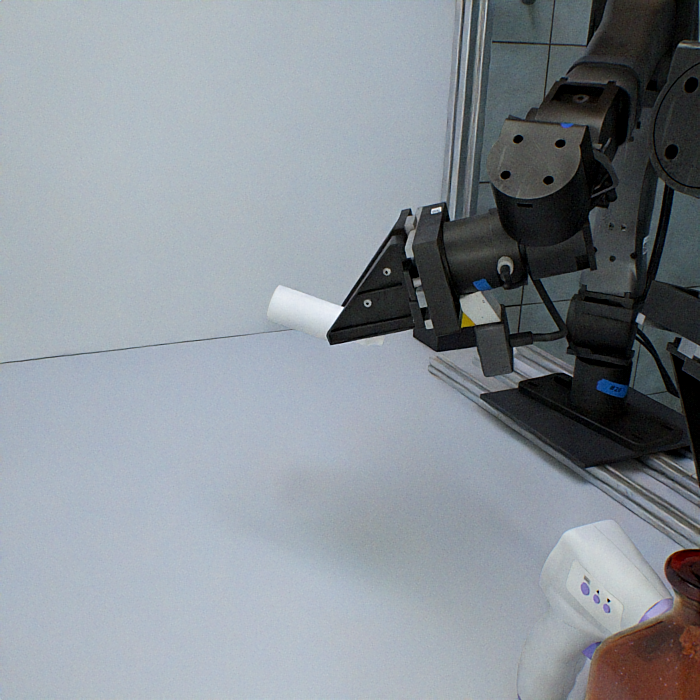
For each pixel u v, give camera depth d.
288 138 1.199
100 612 0.673
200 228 1.188
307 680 0.614
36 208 1.088
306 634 0.660
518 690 0.595
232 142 1.168
